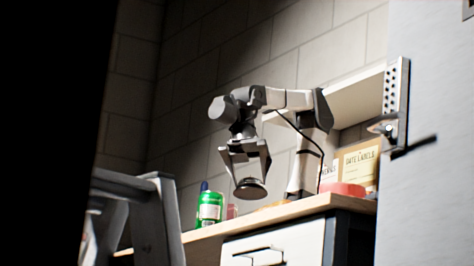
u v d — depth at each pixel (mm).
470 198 1901
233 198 3941
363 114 3246
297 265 2321
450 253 1921
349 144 3323
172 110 4623
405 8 2275
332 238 2233
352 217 2269
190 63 4579
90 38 797
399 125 2157
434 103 2085
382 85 2987
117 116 4741
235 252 2488
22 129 756
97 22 803
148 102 4828
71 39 790
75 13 797
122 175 1656
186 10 4760
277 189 3678
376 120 2120
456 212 1932
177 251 1621
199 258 2973
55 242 747
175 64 4718
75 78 784
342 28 3562
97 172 1629
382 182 2207
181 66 4655
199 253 2898
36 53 774
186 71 4595
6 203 737
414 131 2133
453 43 2067
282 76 3843
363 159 3233
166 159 4552
